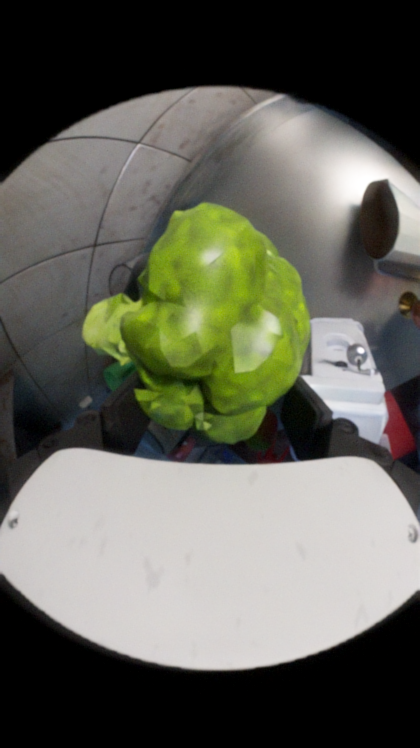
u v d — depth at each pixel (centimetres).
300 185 16.0
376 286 20.6
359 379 12.4
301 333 7.3
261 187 19.3
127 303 11.6
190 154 12.6
